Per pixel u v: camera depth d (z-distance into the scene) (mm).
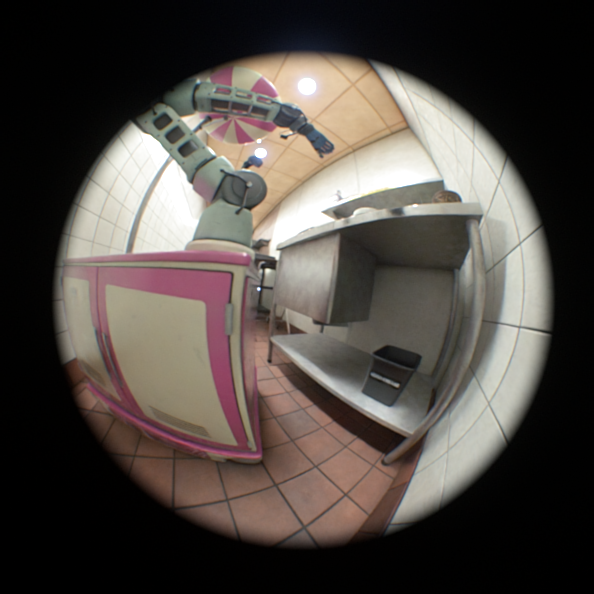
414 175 468
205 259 115
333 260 532
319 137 209
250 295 202
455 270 370
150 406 81
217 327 126
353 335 1044
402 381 298
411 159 414
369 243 541
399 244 441
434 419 123
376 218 332
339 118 418
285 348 823
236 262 125
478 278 107
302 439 341
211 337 125
